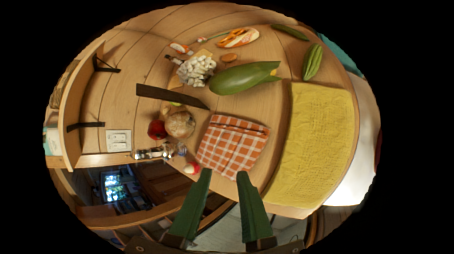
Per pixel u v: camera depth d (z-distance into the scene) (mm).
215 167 221
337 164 75
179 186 1257
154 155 234
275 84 149
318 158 104
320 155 102
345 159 65
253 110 183
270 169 165
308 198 98
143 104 358
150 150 227
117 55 138
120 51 131
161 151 250
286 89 138
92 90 150
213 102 240
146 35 141
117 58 151
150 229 420
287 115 145
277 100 153
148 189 1023
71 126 88
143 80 310
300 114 122
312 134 113
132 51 177
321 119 100
